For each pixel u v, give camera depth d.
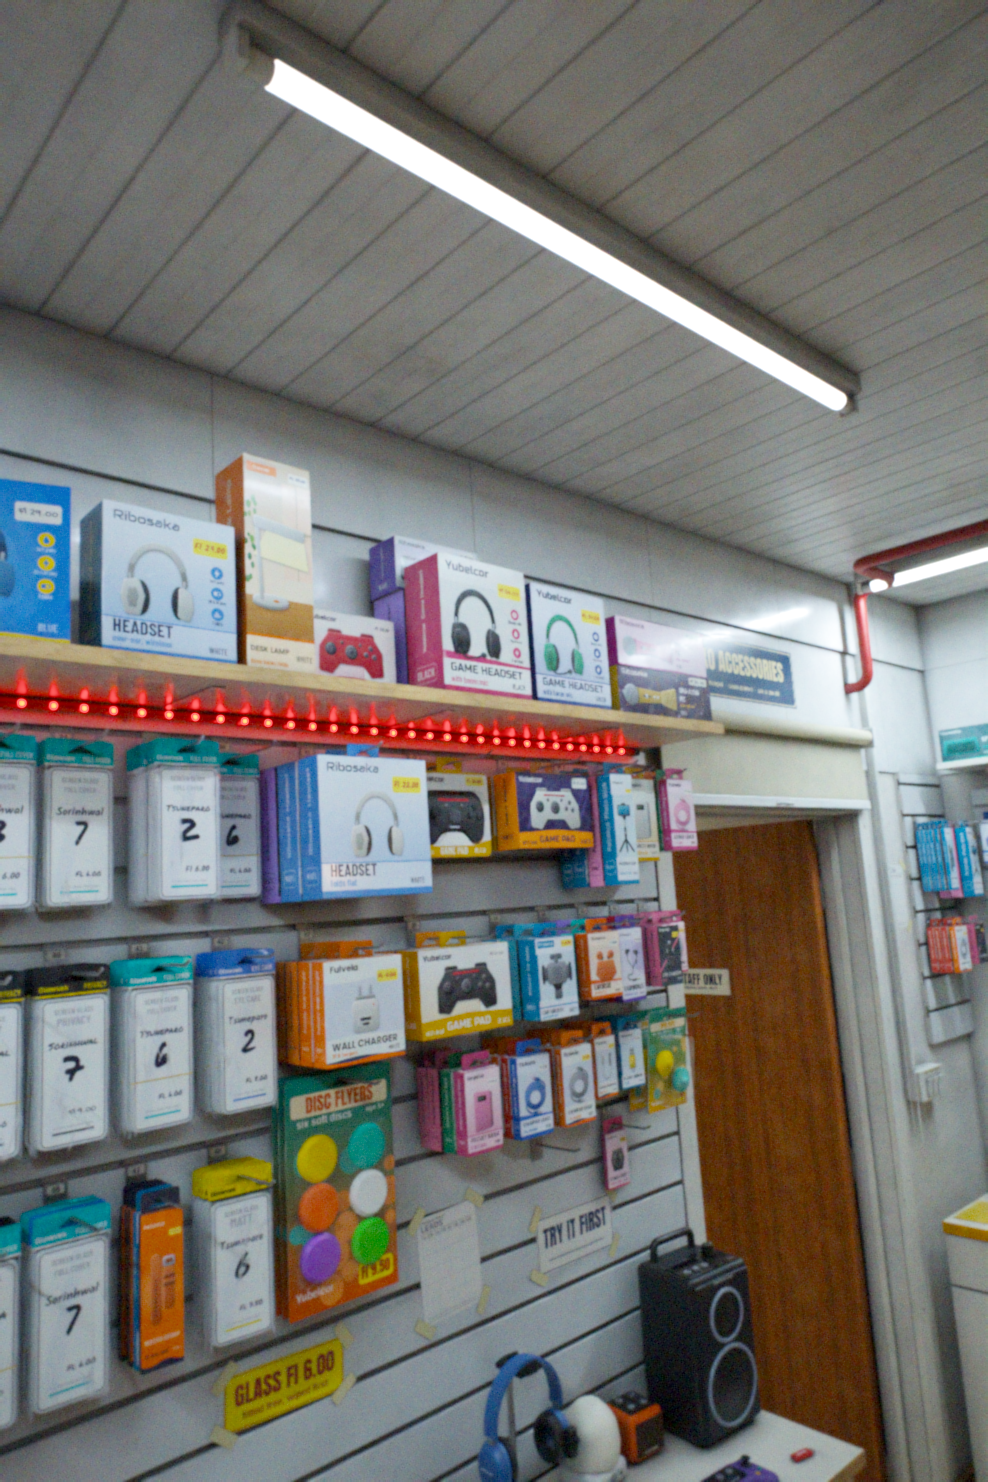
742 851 3.104
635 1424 1.749
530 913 1.932
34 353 1.445
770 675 2.703
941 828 3.026
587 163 1.222
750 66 1.092
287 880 1.474
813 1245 2.845
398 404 1.786
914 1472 2.642
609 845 1.895
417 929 1.739
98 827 1.326
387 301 1.478
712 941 3.163
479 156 1.162
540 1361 1.645
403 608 1.707
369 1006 1.462
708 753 2.389
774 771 2.576
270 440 1.701
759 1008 3.024
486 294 1.476
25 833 1.249
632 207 1.307
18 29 0.991
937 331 1.655
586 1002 2.014
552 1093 1.770
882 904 2.928
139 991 1.316
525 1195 1.809
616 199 1.290
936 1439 2.615
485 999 1.641
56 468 1.452
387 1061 1.655
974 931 3.037
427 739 1.827
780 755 2.608
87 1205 1.258
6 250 1.314
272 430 1.707
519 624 1.743
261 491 1.426
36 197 1.222
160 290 1.418
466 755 1.902
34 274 1.366
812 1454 1.738
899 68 1.107
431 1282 1.642
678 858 3.281
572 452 2.026
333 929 1.626
